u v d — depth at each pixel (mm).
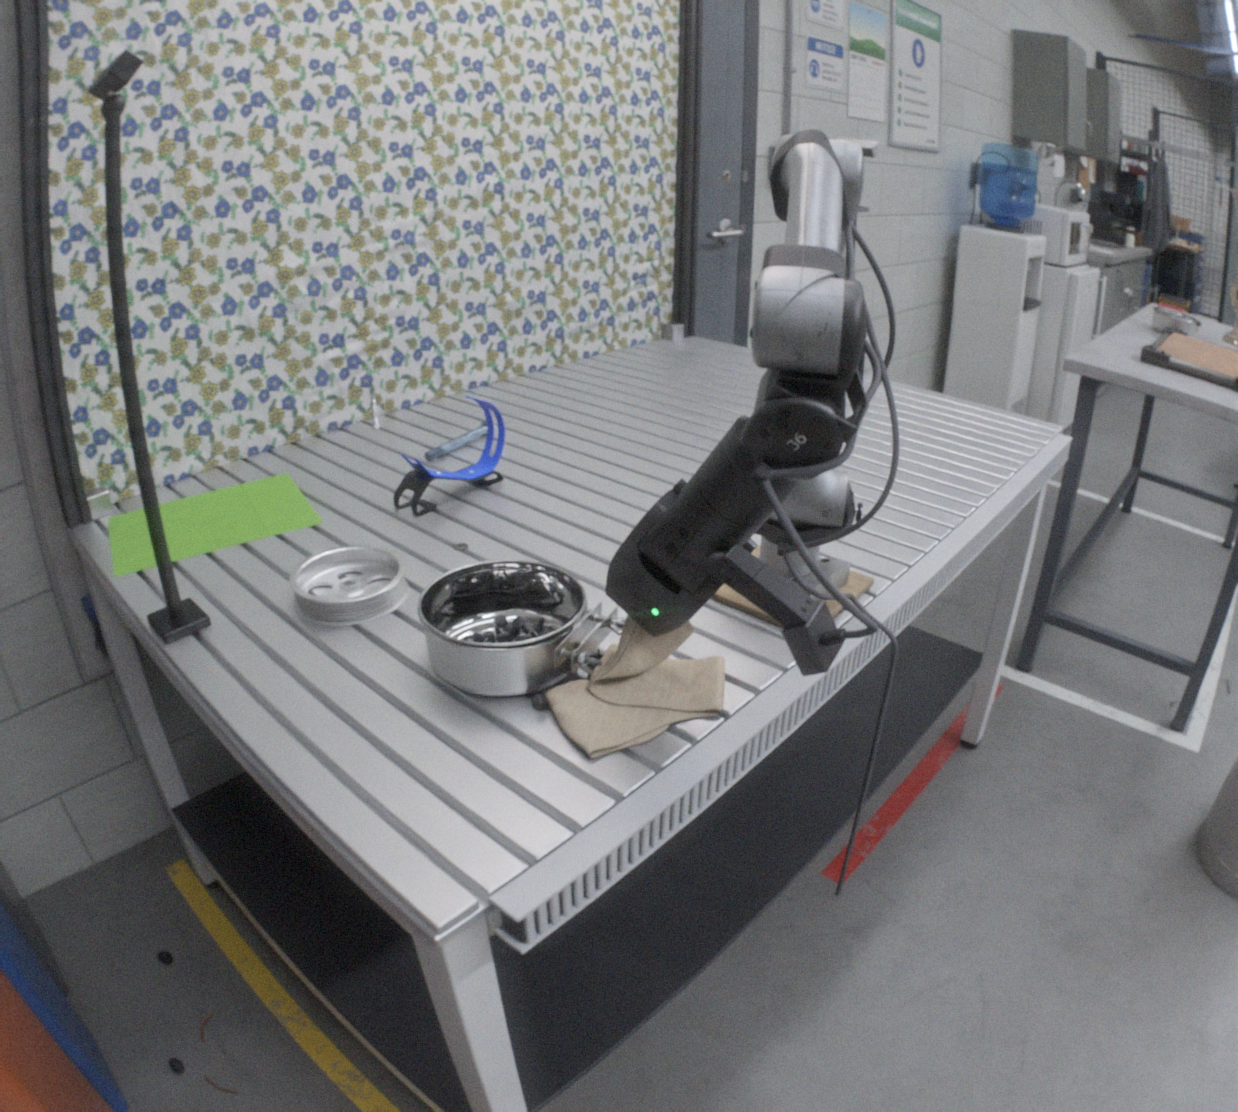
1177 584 2540
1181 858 1444
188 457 1232
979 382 3606
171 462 1210
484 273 1580
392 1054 919
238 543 1039
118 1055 993
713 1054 1164
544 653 758
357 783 659
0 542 1128
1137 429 4072
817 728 1580
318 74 1173
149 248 1069
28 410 1104
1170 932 1266
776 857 1283
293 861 1227
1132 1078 985
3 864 1206
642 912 1181
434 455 1298
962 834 1604
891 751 1513
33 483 1145
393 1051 924
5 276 997
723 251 2358
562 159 1629
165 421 1182
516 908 555
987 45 3389
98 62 877
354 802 638
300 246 1271
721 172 2244
